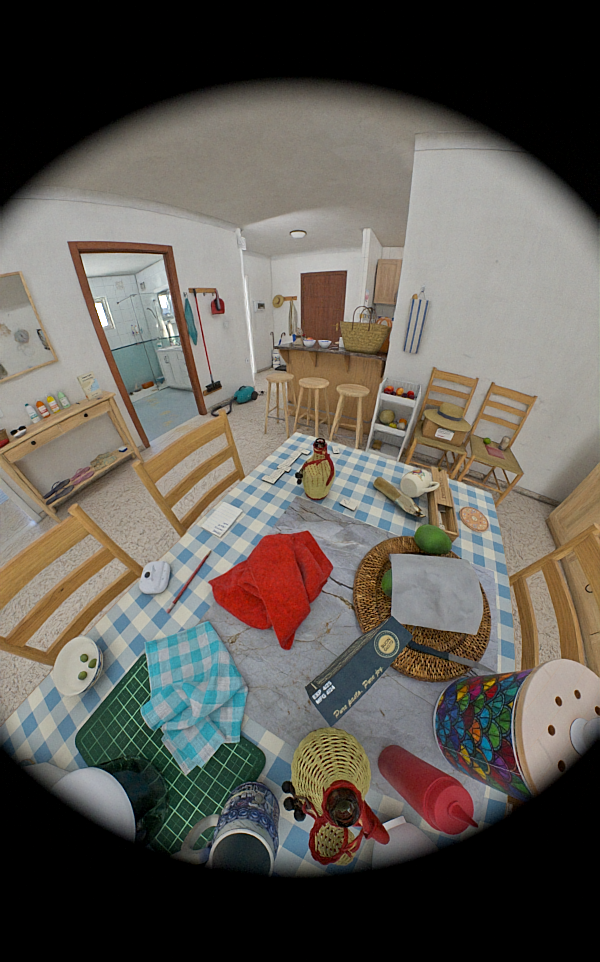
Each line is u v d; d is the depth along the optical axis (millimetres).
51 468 1420
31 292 861
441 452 1880
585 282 626
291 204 1545
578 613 770
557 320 843
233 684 278
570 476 1267
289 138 697
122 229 1138
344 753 158
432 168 682
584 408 989
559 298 768
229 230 1961
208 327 2409
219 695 257
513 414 1341
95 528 431
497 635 315
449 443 1441
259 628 356
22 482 1072
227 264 2196
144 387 4284
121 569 1156
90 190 764
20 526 1334
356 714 255
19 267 722
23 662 632
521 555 1152
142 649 320
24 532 1290
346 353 1787
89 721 207
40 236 724
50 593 352
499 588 390
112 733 203
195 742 211
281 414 2835
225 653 320
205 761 191
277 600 368
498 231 747
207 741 214
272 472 733
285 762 206
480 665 266
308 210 1672
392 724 237
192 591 422
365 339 1646
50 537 345
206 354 2500
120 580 514
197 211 1495
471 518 551
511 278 870
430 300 1225
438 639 327
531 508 1472
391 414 1778
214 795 164
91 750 175
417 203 862
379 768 188
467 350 1292
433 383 1575
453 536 471
